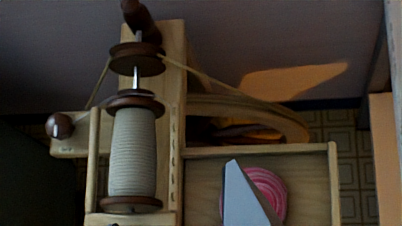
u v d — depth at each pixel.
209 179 0.732
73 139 0.772
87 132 0.771
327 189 0.703
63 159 1.254
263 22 0.995
